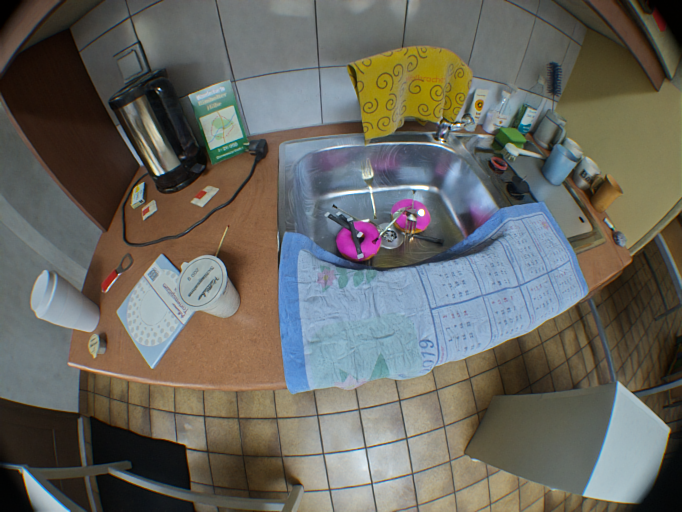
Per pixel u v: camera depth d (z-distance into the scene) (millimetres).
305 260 348
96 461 551
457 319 293
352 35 382
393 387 987
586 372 824
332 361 271
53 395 526
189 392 953
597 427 234
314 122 569
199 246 377
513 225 372
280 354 282
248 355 280
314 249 385
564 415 394
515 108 544
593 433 234
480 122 600
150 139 342
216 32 321
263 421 903
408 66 324
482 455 629
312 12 329
